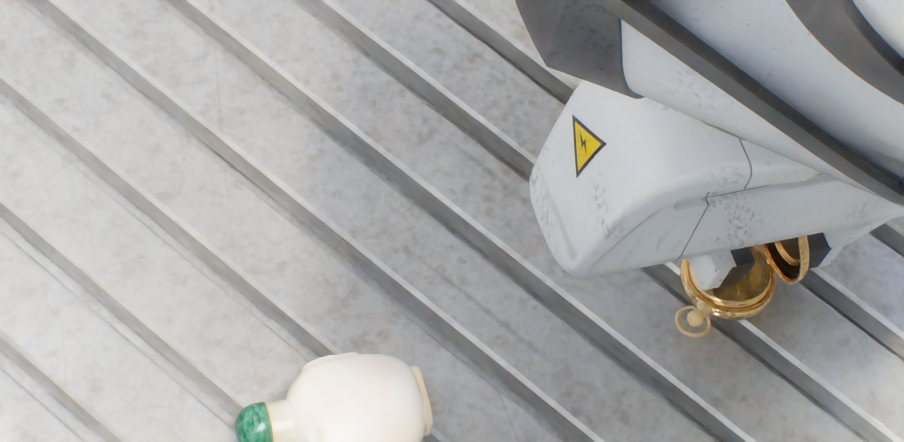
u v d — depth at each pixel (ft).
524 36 2.888
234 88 2.778
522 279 2.719
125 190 2.701
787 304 2.717
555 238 2.410
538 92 2.841
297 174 2.721
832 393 2.662
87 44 2.820
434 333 2.671
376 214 2.705
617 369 2.632
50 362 2.532
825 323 2.709
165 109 2.786
